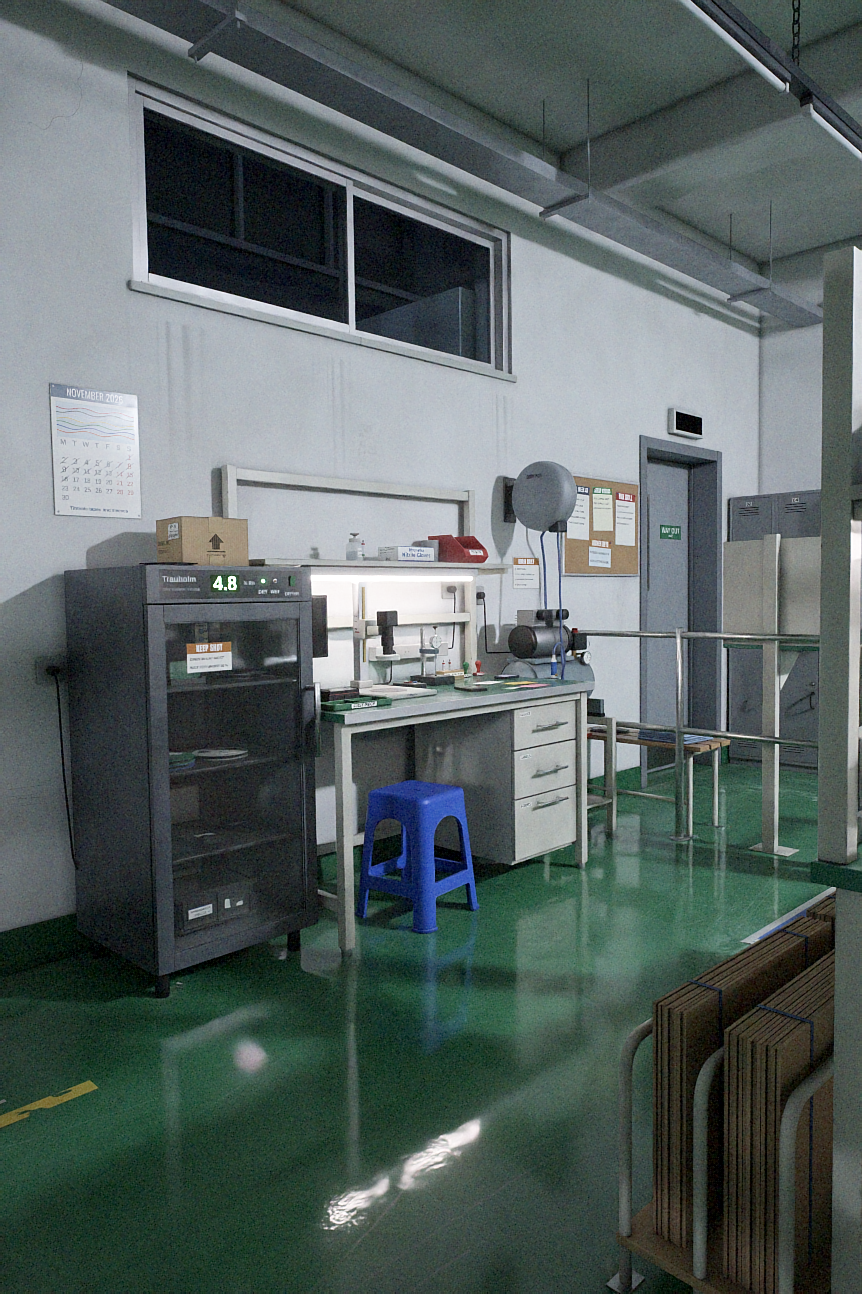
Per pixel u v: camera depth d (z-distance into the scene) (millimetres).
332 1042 2386
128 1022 2515
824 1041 1469
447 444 4176
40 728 2903
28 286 2836
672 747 4368
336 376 3708
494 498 4418
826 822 1238
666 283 5463
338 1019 2515
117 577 2647
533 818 3648
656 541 5830
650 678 5828
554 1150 1909
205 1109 2081
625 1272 1528
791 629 3968
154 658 2552
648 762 5838
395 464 3952
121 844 2714
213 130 3317
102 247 3000
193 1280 1560
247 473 3356
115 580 2657
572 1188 1787
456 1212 1722
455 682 3871
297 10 3517
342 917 2940
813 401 6098
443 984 2732
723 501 6045
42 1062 2304
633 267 5208
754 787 5408
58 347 2908
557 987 2700
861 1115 1225
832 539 1214
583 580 4956
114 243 3028
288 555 3566
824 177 5005
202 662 2668
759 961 1673
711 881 3666
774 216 5517
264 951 3007
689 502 6089
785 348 6215
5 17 2764
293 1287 1541
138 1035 2439
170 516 3203
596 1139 1946
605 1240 1642
